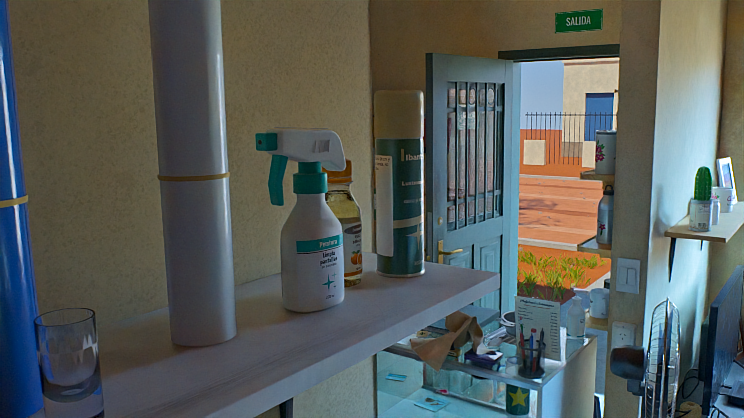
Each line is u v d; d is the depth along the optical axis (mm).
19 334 398
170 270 522
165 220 517
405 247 721
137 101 593
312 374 488
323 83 798
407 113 698
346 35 825
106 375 472
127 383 458
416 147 710
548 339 2032
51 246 539
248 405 437
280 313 610
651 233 2100
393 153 705
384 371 2530
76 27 541
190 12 485
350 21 829
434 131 3064
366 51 861
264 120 724
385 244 727
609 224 2307
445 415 2517
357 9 839
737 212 2590
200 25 490
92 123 560
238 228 706
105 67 565
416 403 2609
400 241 720
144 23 592
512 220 3911
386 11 4115
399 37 4083
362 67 857
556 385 1980
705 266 3025
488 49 3727
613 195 2317
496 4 3657
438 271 753
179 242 512
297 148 583
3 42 380
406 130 701
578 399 2170
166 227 517
